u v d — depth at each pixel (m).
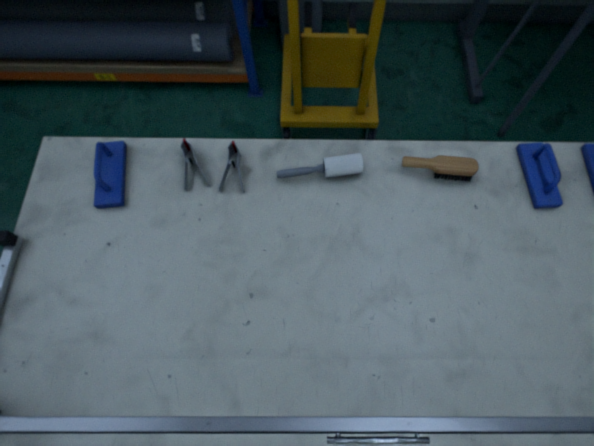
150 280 0.826
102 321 0.794
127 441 0.715
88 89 2.096
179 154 0.942
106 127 2.008
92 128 2.004
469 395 0.753
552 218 0.895
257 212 0.889
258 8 2.187
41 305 0.804
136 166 0.928
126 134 1.994
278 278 0.832
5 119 2.016
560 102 2.114
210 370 0.762
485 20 2.316
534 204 0.898
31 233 0.861
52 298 0.809
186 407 0.737
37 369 0.758
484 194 0.915
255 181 0.918
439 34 2.284
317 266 0.844
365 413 0.738
